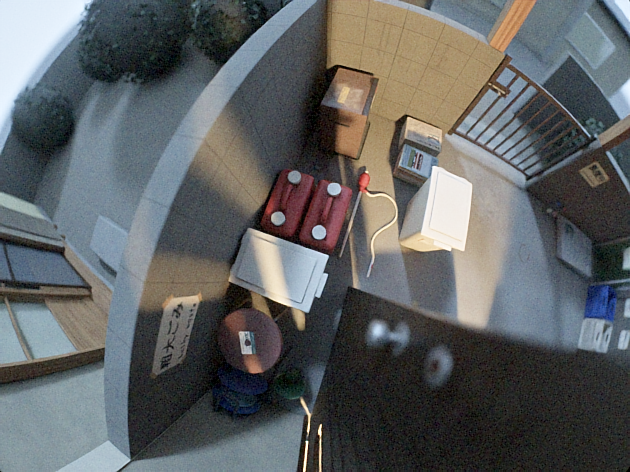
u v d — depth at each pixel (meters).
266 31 0.600
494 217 1.366
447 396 0.176
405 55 0.935
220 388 1.048
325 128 1.239
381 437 0.264
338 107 1.033
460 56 0.764
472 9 2.697
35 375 0.257
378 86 1.258
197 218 0.606
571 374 0.052
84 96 2.474
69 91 2.025
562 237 1.221
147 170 1.892
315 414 0.981
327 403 0.783
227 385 0.923
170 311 0.574
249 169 0.835
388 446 0.229
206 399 0.969
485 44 0.607
